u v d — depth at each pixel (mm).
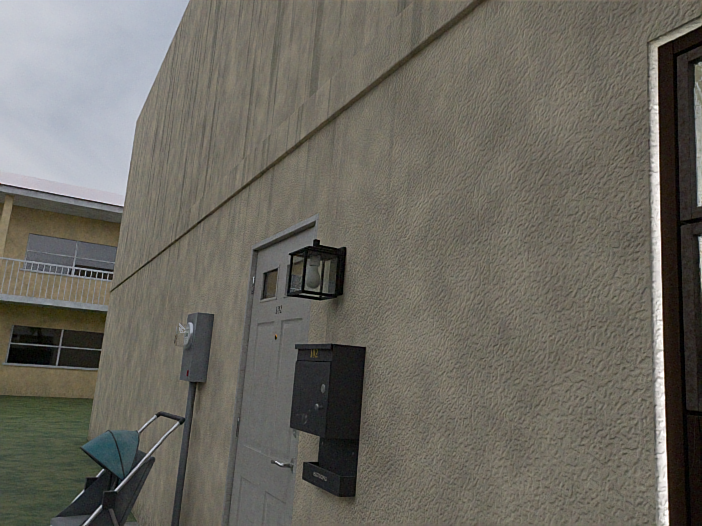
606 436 1130
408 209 1895
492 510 1365
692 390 1034
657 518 1023
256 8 4081
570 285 1262
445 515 1508
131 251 8388
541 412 1279
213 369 3650
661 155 1153
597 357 1174
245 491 2908
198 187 4917
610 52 1266
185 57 6641
